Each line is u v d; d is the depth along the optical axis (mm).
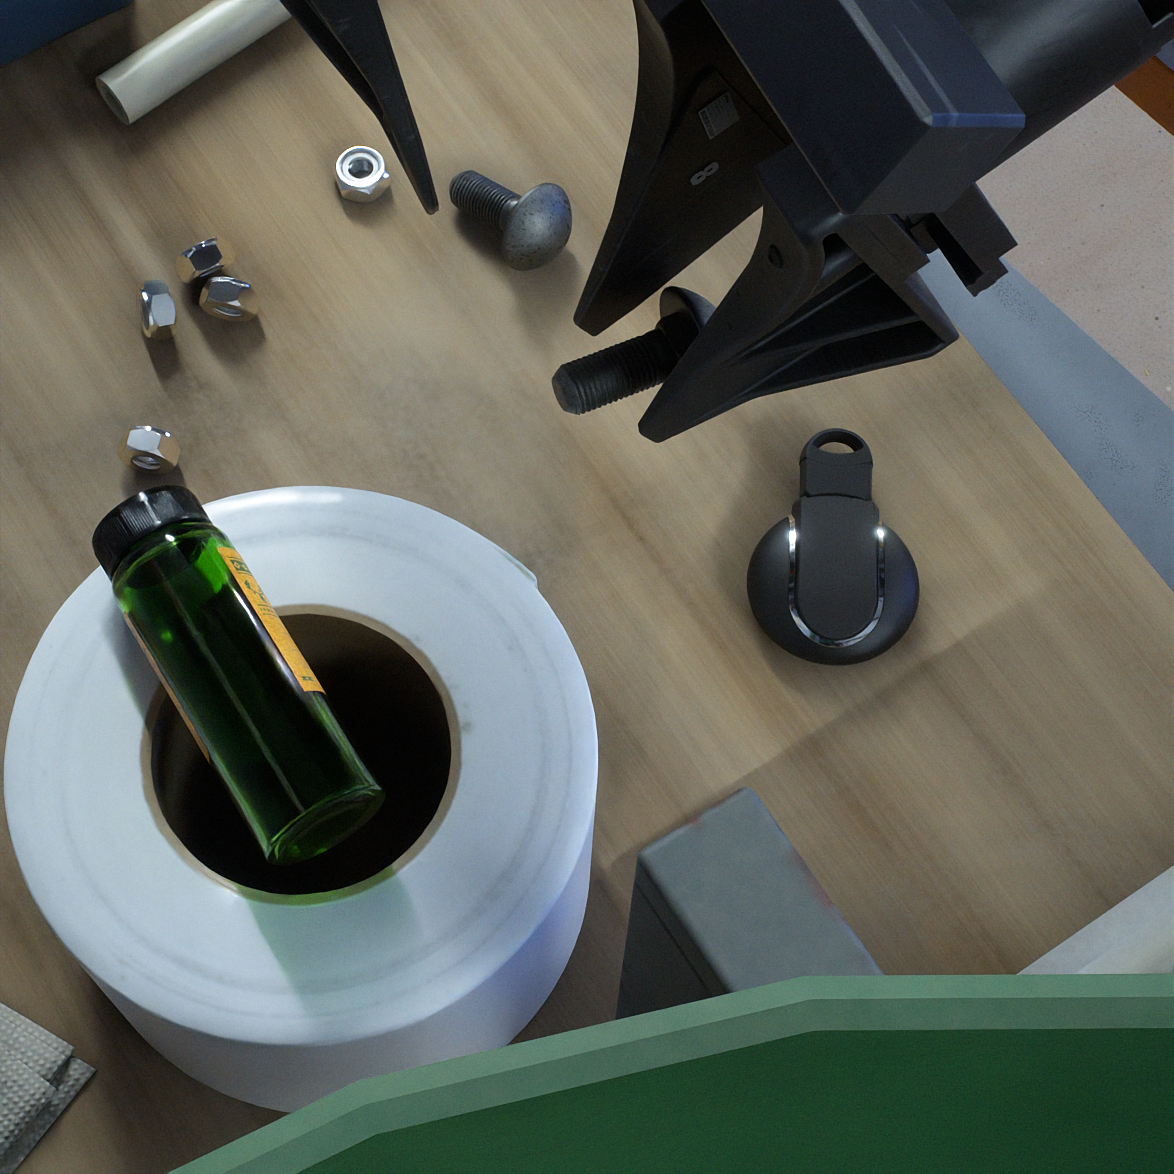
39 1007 642
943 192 397
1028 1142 147
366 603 579
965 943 652
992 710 681
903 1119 139
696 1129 136
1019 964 649
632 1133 132
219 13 761
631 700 681
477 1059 116
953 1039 119
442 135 764
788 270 468
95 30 781
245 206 752
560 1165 136
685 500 709
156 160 759
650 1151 139
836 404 723
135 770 560
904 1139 145
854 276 508
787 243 459
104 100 765
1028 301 1407
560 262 744
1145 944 600
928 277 1413
